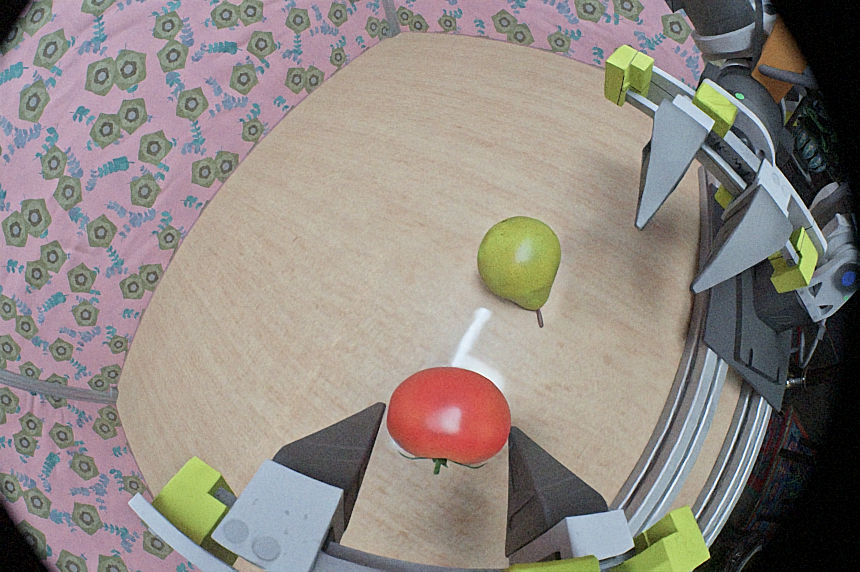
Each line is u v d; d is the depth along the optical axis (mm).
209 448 229
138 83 180
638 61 68
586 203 231
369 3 384
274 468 51
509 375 197
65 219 165
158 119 239
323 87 438
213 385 258
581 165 247
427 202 274
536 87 310
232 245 329
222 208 370
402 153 310
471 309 224
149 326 331
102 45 97
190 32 194
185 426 246
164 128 255
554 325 201
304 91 425
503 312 216
